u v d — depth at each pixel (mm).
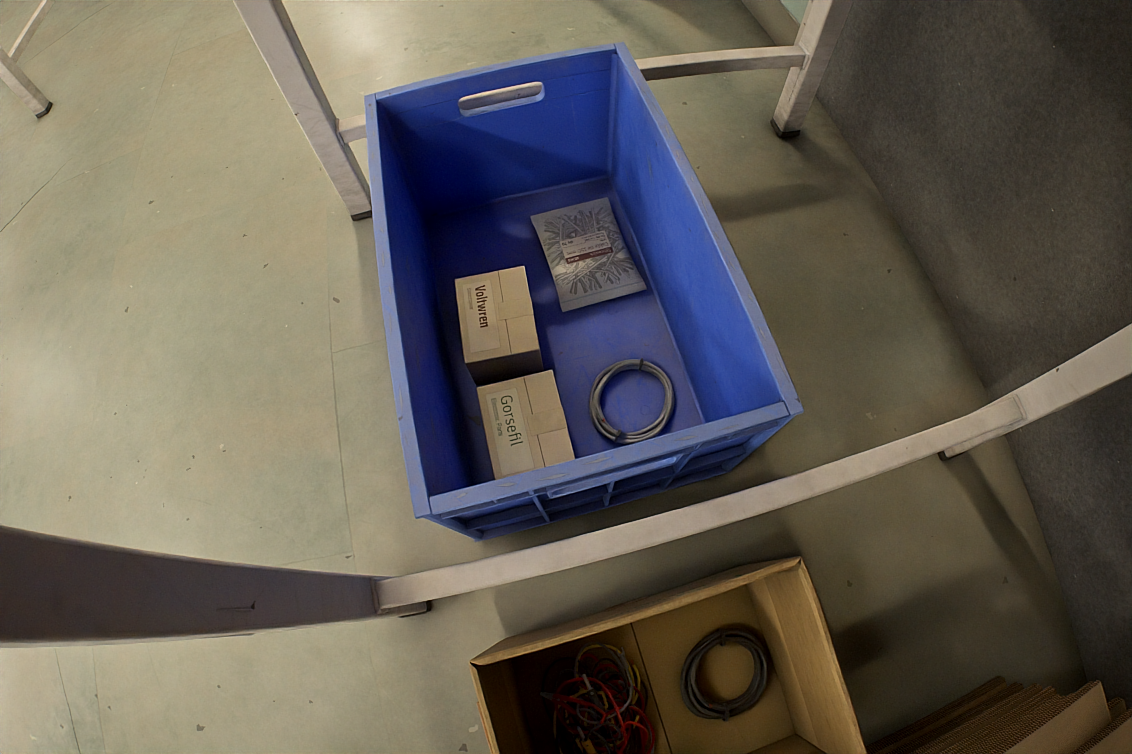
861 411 687
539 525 624
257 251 793
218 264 786
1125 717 345
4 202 884
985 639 569
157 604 189
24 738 501
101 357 727
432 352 596
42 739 504
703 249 522
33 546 134
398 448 674
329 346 728
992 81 532
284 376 711
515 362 648
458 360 700
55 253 814
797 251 781
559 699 519
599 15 1007
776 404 429
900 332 731
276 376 711
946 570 605
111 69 1039
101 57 1070
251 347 729
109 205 851
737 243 785
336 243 793
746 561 619
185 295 766
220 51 1019
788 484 479
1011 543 613
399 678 570
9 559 122
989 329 662
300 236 801
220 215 825
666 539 463
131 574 179
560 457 581
